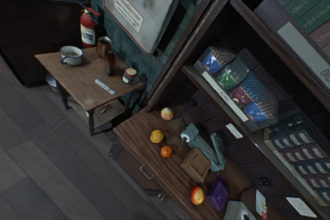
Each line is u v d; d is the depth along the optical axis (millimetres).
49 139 1054
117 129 623
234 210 678
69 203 943
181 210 986
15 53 882
